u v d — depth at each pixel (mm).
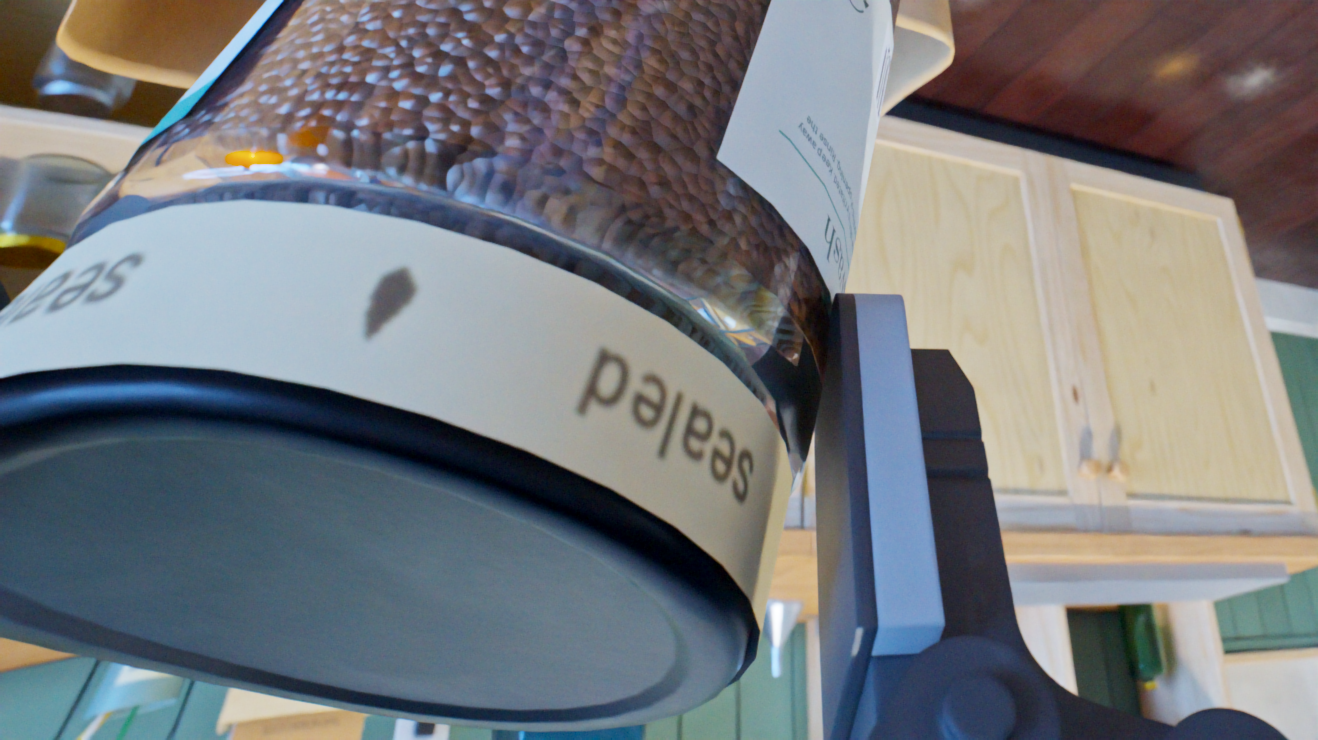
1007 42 2035
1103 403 1950
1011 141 2285
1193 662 2136
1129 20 2021
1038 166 2180
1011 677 77
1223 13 2038
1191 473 1995
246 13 241
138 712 1408
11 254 1295
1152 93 2253
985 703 73
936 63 254
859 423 94
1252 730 77
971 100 2195
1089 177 2252
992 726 72
